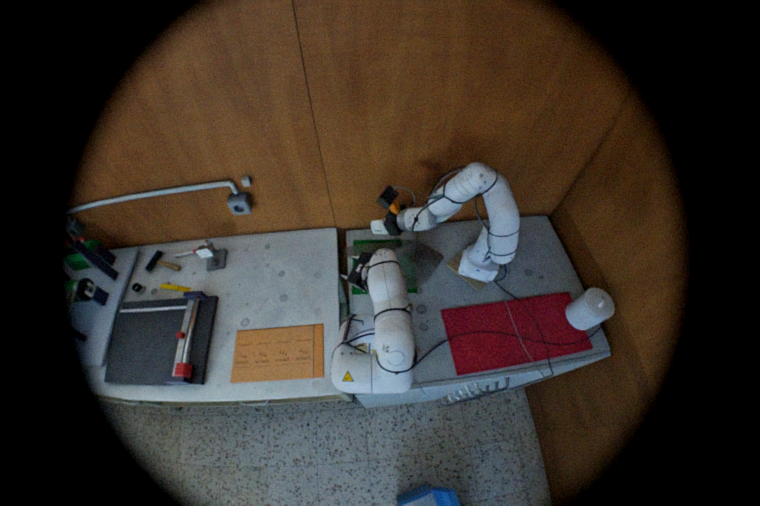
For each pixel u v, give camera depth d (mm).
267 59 652
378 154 949
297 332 994
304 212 1158
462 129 892
